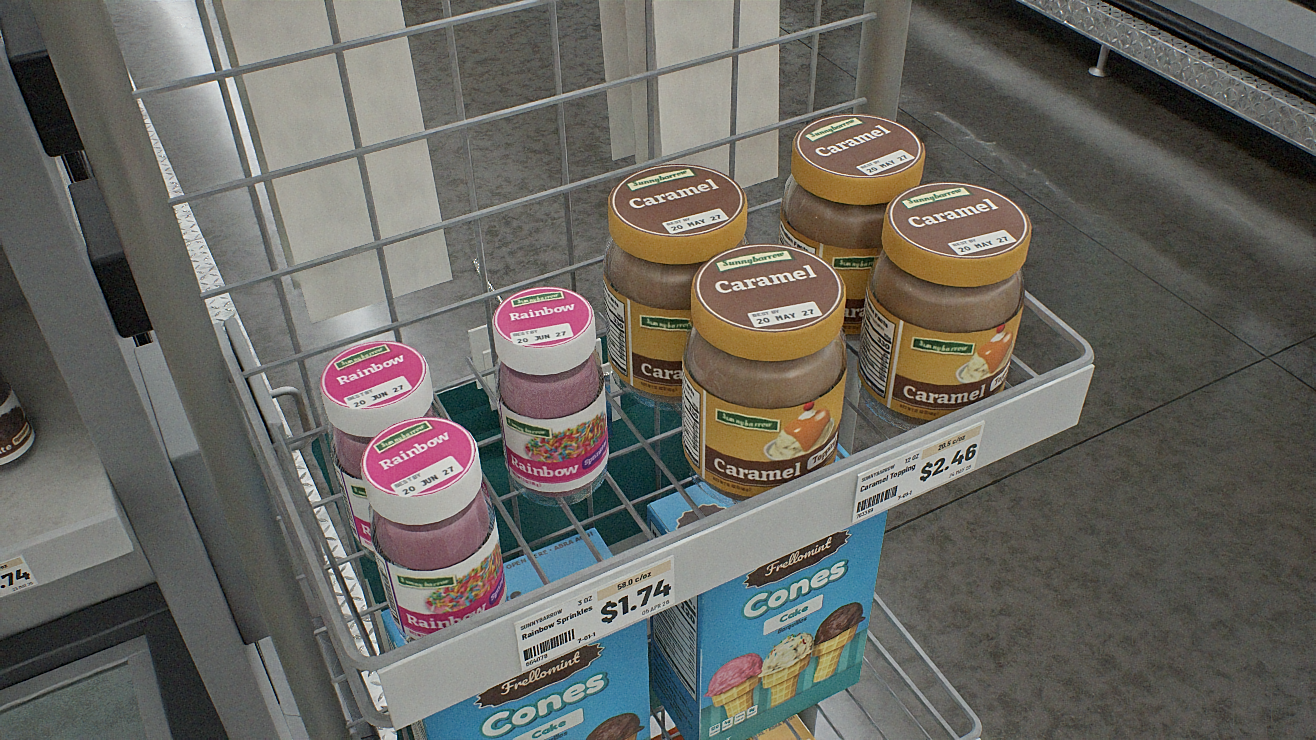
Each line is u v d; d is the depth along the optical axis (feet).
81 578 3.916
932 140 11.736
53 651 3.821
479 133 11.993
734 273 1.632
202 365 1.784
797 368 1.577
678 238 1.700
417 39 13.676
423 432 1.448
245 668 3.357
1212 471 8.232
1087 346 1.841
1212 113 12.054
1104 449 8.413
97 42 1.449
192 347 1.758
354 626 6.502
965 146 11.638
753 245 1.680
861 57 2.136
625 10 2.025
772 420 1.611
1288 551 7.676
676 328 1.791
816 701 2.704
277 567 2.100
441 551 1.433
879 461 1.675
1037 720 6.763
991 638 7.198
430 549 1.427
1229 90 11.271
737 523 1.593
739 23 1.943
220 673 3.320
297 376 9.166
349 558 2.209
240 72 1.576
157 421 3.093
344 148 1.796
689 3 1.955
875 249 1.883
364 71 1.750
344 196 1.837
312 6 1.665
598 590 1.520
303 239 1.841
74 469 2.775
